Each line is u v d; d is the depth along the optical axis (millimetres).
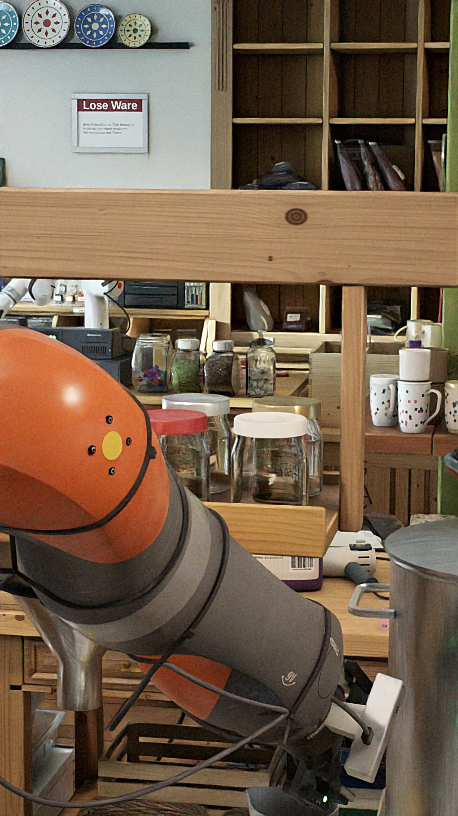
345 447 1558
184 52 7406
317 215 1530
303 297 7464
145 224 1560
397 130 7275
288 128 7360
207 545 1249
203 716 1382
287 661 1315
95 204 1566
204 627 1262
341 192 1525
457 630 1614
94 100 7508
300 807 2066
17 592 1845
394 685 1486
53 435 1030
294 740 1476
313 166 7365
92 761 4183
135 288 7246
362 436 1565
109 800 1242
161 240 1560
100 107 7508
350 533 4254
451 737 1633
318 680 1350
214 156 7011
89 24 7440
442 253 1514
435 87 7218
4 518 1067
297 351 7018
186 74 7419
